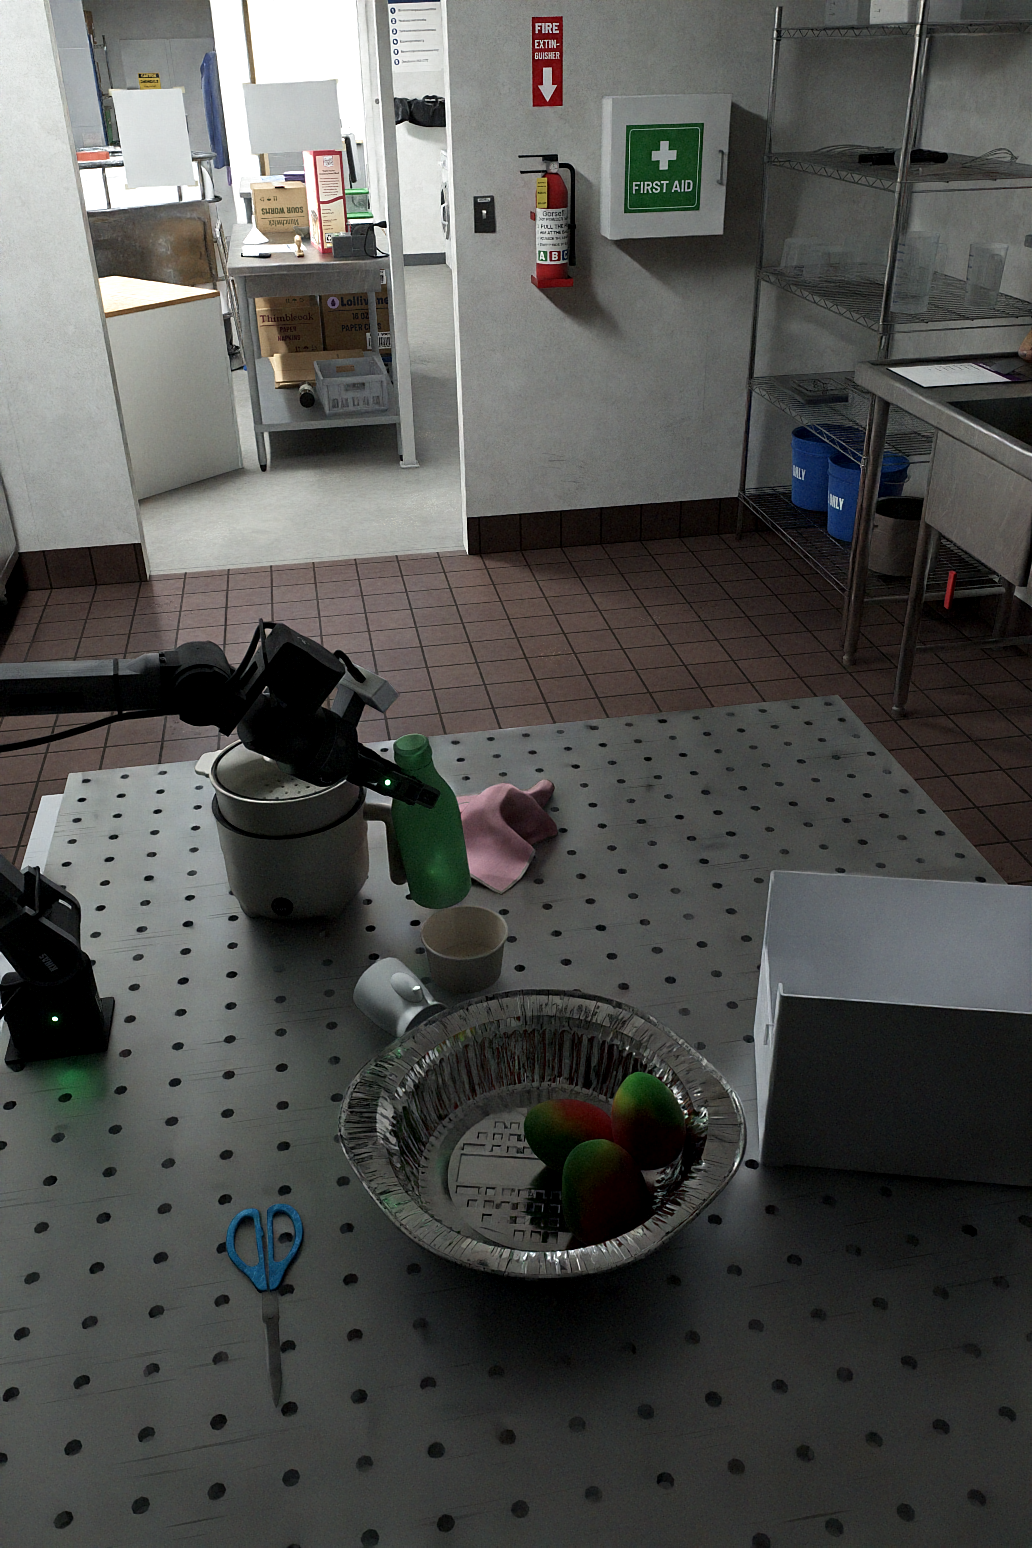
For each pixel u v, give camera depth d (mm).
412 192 10714
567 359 4436
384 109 4989
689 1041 1254
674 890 1484
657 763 1738
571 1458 887
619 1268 1023
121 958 1386
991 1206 1070
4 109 3758
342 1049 1253
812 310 4506
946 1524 843
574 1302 997
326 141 4061
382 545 4847
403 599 4369
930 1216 1063
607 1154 1017
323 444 6097
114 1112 1185
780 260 4396
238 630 4163
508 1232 1054
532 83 3977
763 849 1548
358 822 1398
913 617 3387
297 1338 973
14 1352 967
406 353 5479
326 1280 1019
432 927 1355
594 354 4445
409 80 10287
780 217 4323
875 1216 1064
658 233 4145
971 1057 1019
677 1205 992
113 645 4076
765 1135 1096
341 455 5927
